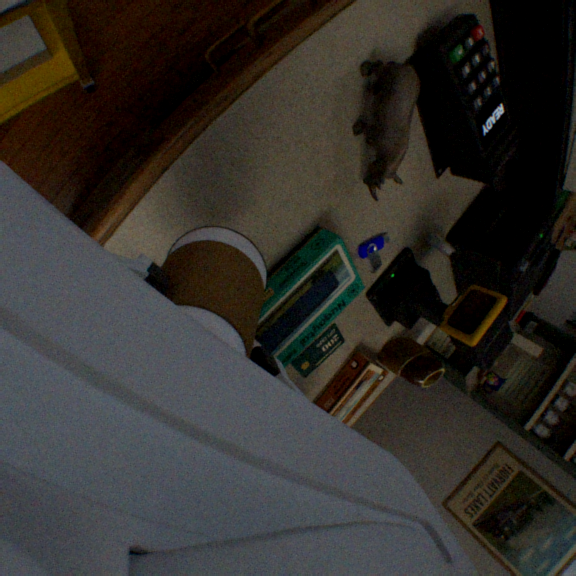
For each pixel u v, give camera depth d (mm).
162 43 757
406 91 216
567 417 1434
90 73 695
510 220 409
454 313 308
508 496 1427
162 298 62
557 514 1234
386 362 509
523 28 269
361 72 241
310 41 205
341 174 290
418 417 1981
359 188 312
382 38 235
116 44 692
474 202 473
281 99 219
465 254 447
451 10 255
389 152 248
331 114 250
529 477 1414
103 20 639
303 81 220
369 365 440
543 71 295
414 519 76
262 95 210
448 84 255
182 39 780
